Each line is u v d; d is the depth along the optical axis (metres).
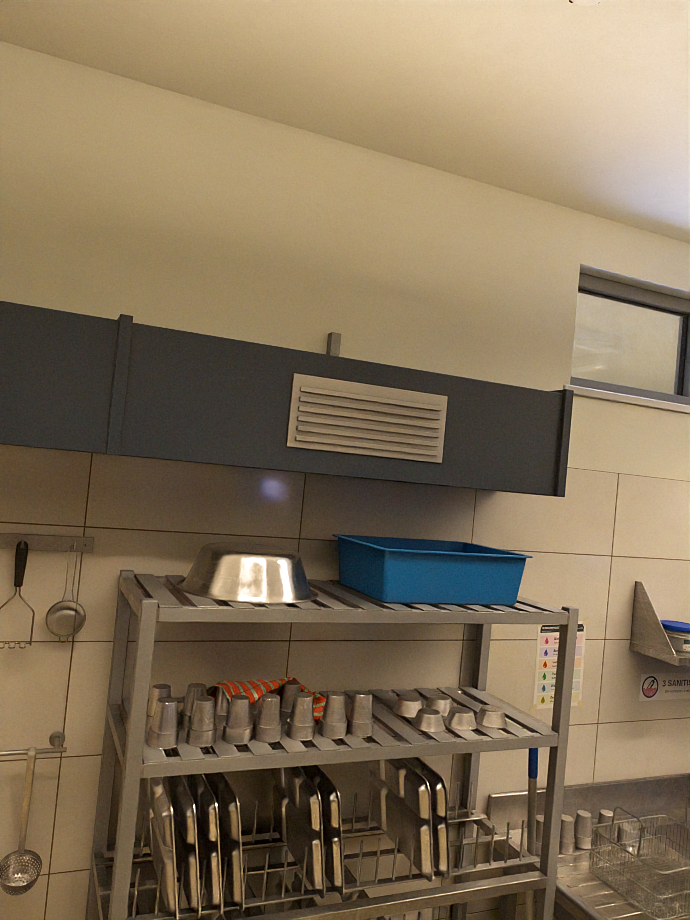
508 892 1.878
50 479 1.833
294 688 1.820
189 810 1.597
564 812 2.466
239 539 2.030
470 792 2.224
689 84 1.690
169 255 1.943
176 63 1.804
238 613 1.584
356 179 2.158
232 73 1.826
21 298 1.801
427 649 2.274
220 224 1.997
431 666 2.281
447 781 2.309
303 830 1.768
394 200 2.209
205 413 1.665
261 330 2.047
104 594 1.888
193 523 1.978
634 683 2.617
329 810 1.732
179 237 1.953
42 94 1.815
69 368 1.548
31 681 1.822
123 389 1.581
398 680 2.235
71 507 1.854
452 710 1.926
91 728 1.880
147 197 1.919
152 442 1.619
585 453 2.514
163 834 1.575
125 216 1.897
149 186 1.921
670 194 2.292
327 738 1.740
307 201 2.097
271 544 2.067
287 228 2.074
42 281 1.820
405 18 1.546
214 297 1.993
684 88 1.708
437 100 1.863
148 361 1.613
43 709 1.834
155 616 1.513
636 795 2.594
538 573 2.441
